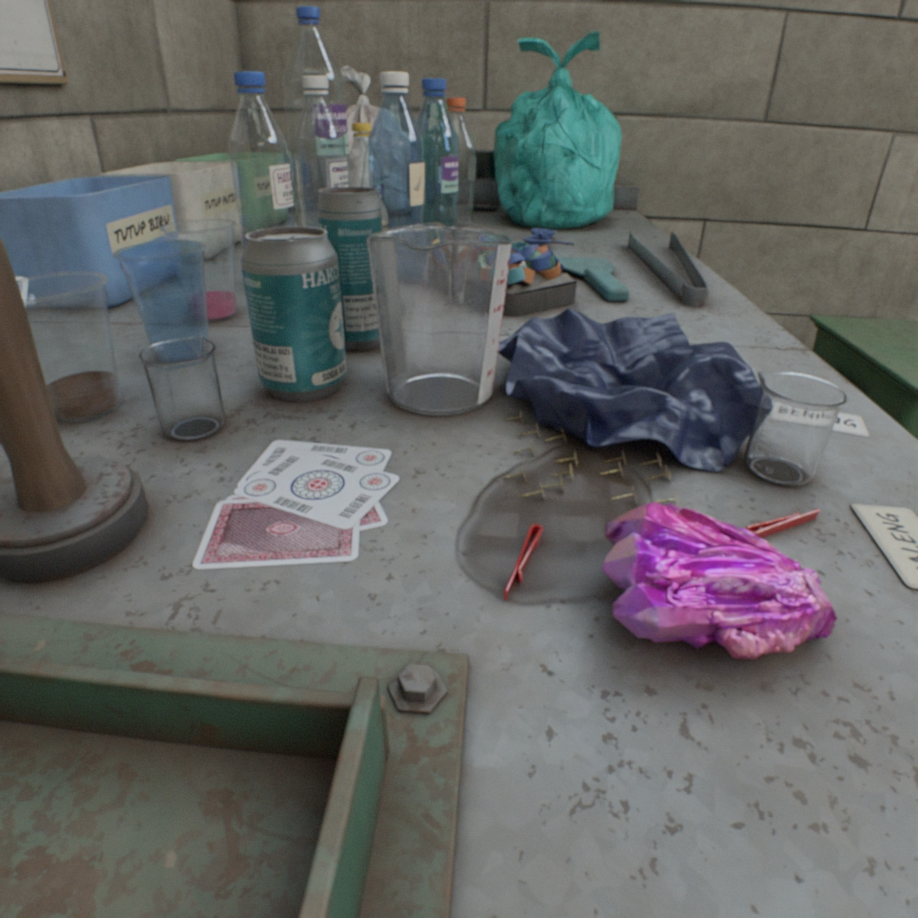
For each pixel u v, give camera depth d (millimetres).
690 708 216
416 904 155
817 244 1346
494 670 231
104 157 825
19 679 183
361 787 146
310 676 220
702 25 1147
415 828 172
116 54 825
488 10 1167
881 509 324
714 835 176
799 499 335
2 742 191
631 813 182
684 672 230
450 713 207
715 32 1151
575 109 1006
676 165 1286
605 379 449
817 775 192
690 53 1175
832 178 1269
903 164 1241
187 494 331
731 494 339
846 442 395
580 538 302
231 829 170
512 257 614
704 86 1203
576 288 720
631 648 241
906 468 366
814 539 303
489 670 231
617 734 207
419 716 206
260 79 602
